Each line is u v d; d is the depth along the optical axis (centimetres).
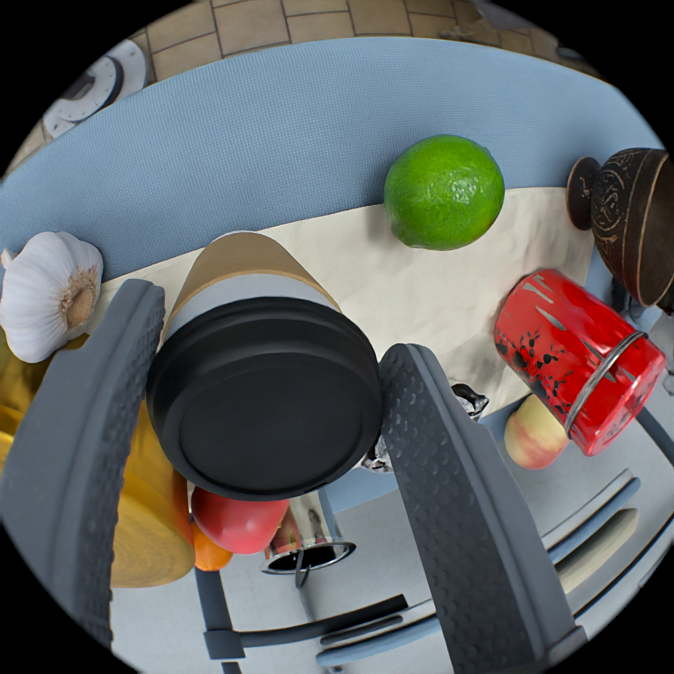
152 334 7.3
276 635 33.6
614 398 14.6
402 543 59.7
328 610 50.8
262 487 9.6
